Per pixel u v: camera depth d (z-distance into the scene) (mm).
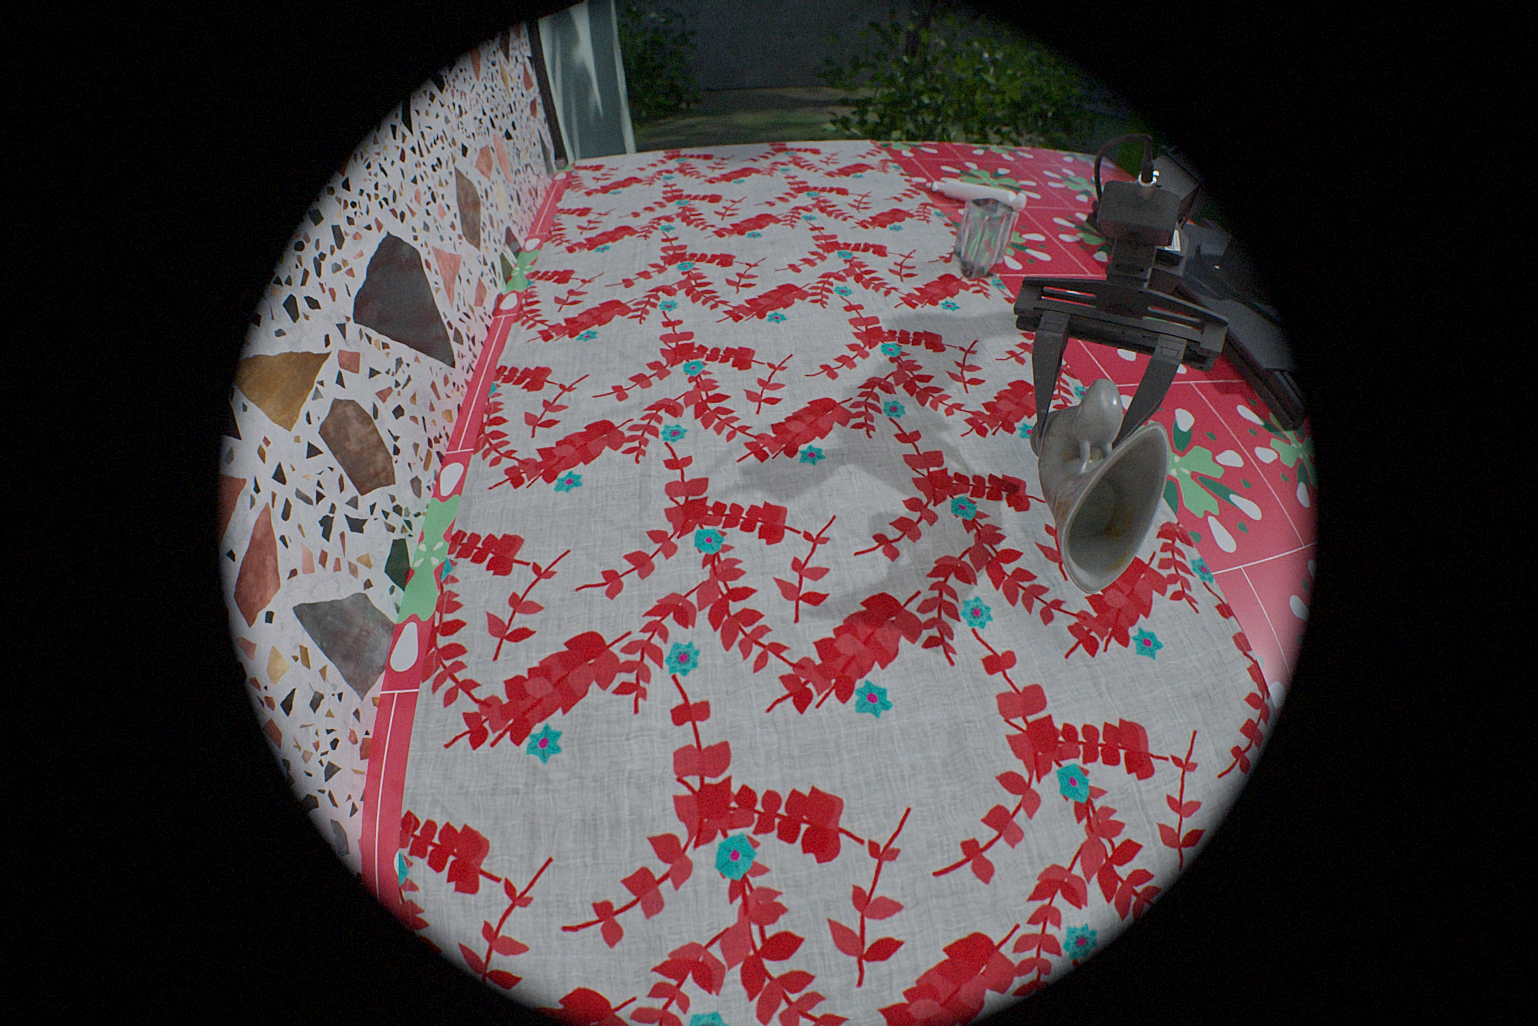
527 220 713
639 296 592
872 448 444
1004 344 536
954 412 471
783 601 358
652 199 769
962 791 283
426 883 247
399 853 256
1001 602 356
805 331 547
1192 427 466
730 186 797
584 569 374
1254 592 354
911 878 257
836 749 299
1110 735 297
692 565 375
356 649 299
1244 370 516
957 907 247
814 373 505
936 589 363
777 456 439
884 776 290
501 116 606
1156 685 315
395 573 354
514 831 269
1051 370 337
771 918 246
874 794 284
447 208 466
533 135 746
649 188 799
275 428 245
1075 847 260
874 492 415
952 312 571
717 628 346
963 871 257
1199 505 407
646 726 307
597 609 355
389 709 309
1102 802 274
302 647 251
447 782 284
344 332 312
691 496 414
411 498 386
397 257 379
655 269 631
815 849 267
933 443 448
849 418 467
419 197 410
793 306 577
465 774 287
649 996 221
